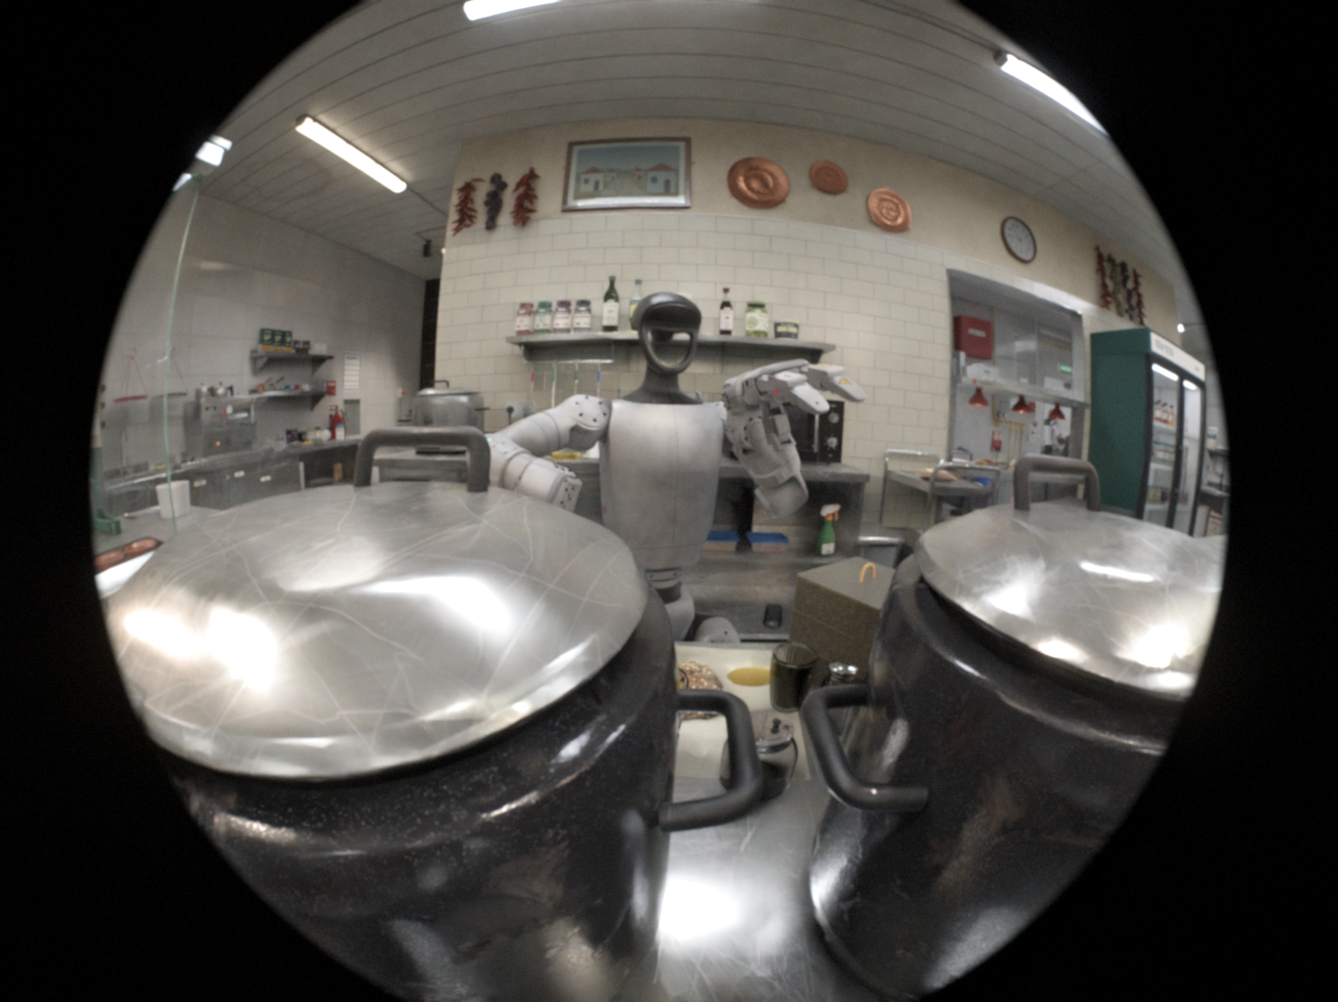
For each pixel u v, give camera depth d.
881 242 2.118
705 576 2.479
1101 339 1.935
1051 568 0.142
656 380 0.770
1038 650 0.119
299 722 0.070
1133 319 1.911
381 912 0.060
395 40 1.004
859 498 1.786
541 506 0.224
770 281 2.209
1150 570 0.107
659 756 0.145
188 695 0.058
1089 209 1.662
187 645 0.068
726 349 2.290
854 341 2.238
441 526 0.169
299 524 0.149
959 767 0.131
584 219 2.194
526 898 0.087
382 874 0.063
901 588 0.232
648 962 0.198
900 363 2.240
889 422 2.303
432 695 0.093
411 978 0.063
